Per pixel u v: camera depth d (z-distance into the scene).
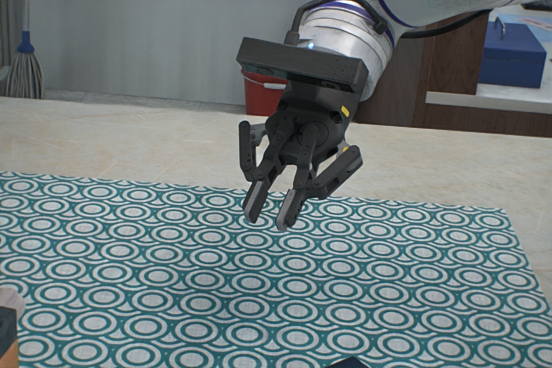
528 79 2.180
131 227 1.288
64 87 4.168
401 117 2.371
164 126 1.639
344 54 0.946
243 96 4.143
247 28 4.018
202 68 4.100
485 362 1.057
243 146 0.953
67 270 1.172
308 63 0.892
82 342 1.035
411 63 2.260
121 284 1.151
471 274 1.239
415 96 2.127
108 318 1.081
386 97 2.817
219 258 1.228
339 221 1.352
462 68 2.085
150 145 1.557
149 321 1.082
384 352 1.060
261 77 3.724
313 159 0.933
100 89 4.163
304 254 1.255
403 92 2.376
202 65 4.095
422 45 2.084
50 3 4.017
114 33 4.056
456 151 1.635
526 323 1.139
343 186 1.466
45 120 1.624
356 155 0.919
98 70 4.128
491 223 1.383
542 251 1.316
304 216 1.358
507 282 1.227
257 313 1.114
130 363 1.006
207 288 1.158
